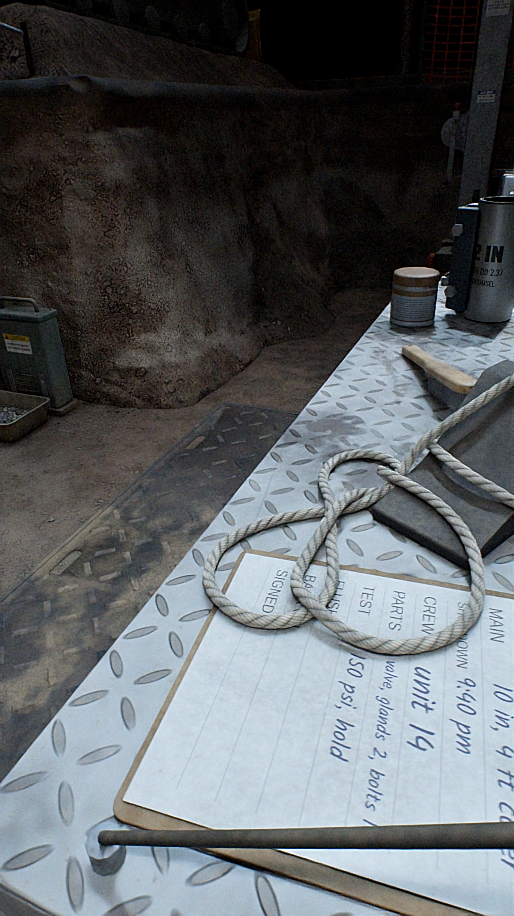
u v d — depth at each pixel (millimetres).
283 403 2751
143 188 2715
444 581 454
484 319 990
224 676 378
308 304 3644
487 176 3190
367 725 344
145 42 3037
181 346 2850
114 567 1772
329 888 274
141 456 2366
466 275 983
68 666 1454
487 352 877
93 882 283
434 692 362
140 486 2161
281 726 346
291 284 3663
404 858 282
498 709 350
